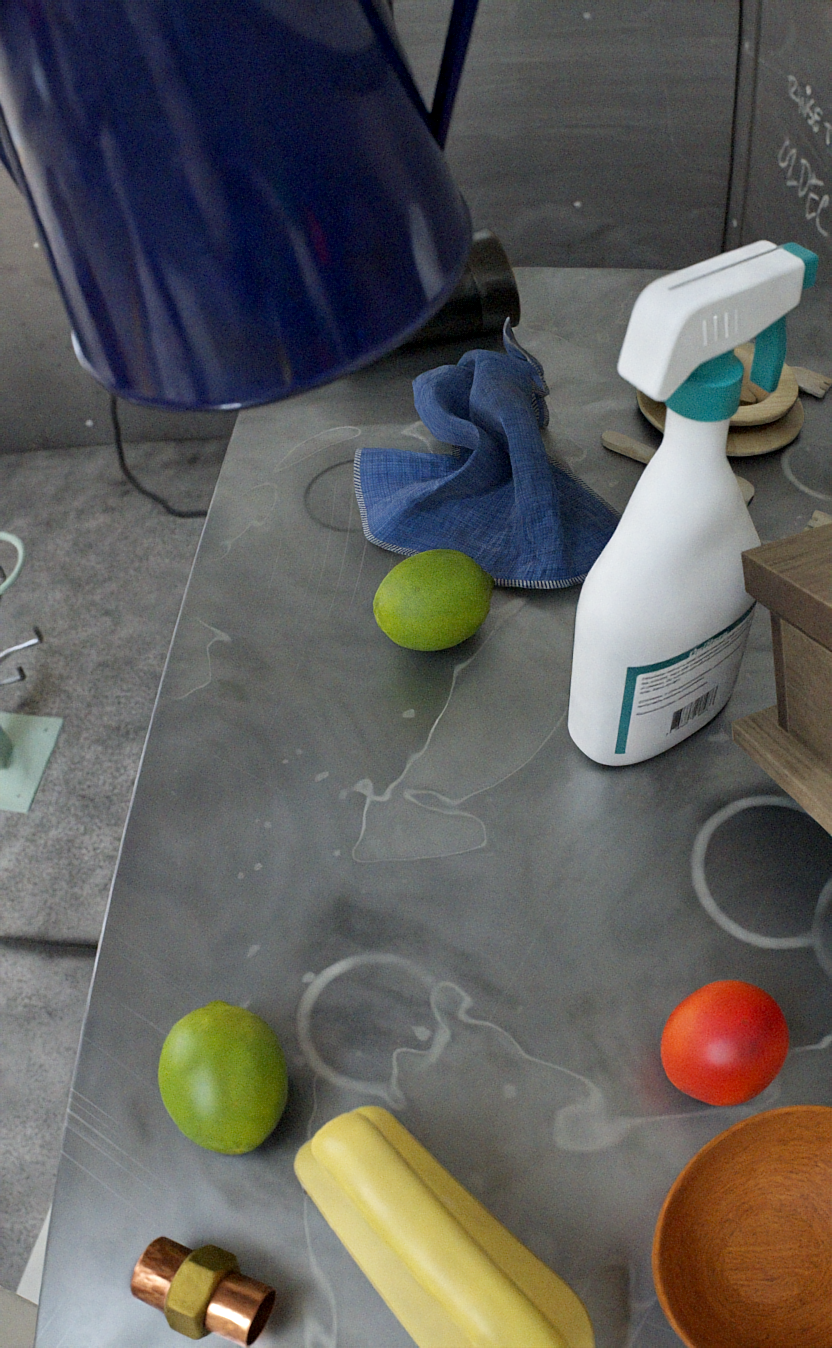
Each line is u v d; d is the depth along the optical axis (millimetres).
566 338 806
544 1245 375
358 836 516
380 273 301
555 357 787
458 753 546
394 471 679
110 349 315
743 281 348
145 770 551
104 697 1770
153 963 475
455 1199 360
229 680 590
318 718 567
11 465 2261
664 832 505
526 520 623
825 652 415
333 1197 363
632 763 528
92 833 1584
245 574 646
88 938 1460
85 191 255
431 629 557
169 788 543
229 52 224
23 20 207
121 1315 358
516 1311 290
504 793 527
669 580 438
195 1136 381
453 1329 324
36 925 1476
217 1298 336
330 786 537
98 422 2217
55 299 1957
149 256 272
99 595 1941
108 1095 429
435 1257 305
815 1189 363
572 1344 316
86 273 286
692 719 523
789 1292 340
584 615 466
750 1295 342
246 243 272
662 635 453
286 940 480
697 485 412
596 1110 414
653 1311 349
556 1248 373
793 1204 365
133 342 305
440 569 556
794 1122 360
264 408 766
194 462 2194
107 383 336
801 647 437
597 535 642
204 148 244
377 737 556
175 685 590
